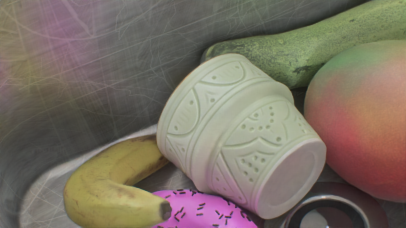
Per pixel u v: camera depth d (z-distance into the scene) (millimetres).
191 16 541
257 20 567
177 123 481
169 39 543
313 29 558
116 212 421
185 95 481
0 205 484
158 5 525
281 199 485
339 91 474
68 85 527
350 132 463
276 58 545
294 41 551
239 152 462
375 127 452
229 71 484
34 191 544
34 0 484
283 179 472
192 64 563
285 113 473
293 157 461
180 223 472
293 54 548
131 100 556
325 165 530
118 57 533
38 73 512
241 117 467
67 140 550
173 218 474
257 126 464
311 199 511
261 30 574
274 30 579
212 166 473
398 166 451
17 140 526
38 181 548
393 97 450
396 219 492
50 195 542
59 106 533
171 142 489
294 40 552
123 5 513
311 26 562
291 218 502
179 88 483
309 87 508
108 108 551
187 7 536
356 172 470
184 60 558
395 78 455
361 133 458
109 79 539
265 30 575
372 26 559
